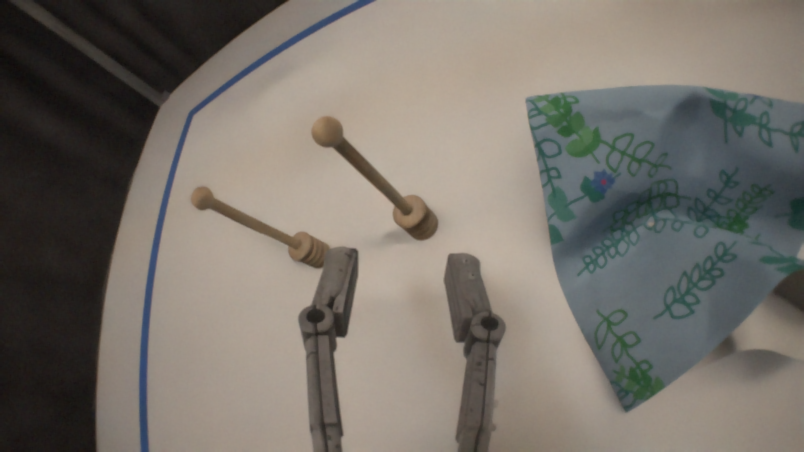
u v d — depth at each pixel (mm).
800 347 61
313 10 422
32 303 310
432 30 280
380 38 310
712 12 155
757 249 74
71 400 325
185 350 275
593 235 149
